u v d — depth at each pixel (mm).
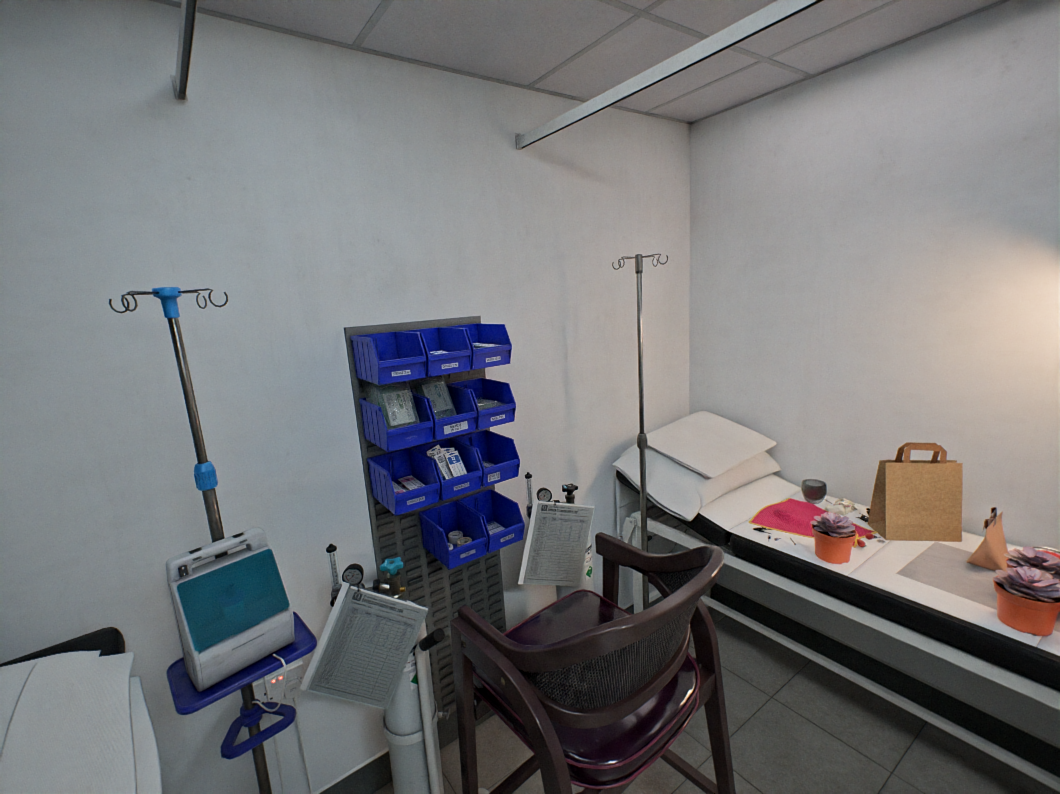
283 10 1216
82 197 1126
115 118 1142
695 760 1767
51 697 842
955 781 1659
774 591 2319
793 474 2149
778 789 1656
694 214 2319
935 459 1652
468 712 1154
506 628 1996
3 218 1063
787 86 1909
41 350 1118
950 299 1638
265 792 1246
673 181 2245
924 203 1651
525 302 1855
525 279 1842
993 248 1540
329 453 1504
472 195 1675
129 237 1179
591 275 2029
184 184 1226
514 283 1816
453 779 1757
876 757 1747
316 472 1488
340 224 1442
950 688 1832
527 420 1929
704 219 2283
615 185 2045
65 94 1094
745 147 2082
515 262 1807
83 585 1211
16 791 725
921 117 1624
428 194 1585
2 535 1121
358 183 1458
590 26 1374
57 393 1141
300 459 1458
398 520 1641
